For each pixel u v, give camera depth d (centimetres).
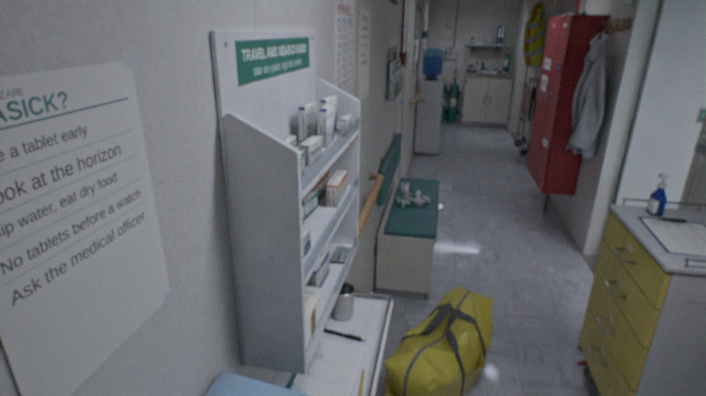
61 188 39.4
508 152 617.2
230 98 68.3
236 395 68.3
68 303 41.2
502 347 237.5
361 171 199.8
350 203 110.9
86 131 41.7
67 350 41.6
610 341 180.0
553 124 355.9
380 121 250.0
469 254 335.6
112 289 46.9
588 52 333.1
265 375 96.6
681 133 289.5
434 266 318.1
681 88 280.6
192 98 59.5
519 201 440.7
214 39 62.4
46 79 37.0
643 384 157.2
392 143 315.1
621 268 175.4
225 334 75.3
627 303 167.7
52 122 37.9
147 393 54.9
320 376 102.0
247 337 80.4
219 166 68.4
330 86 112.5
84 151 41.7
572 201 376.5
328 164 85.1
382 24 227.3
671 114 286.9
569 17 332.5
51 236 38.8
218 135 67.3
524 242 355.5
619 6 307.5
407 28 414.2
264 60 79.9
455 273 309.3
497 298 280.9
